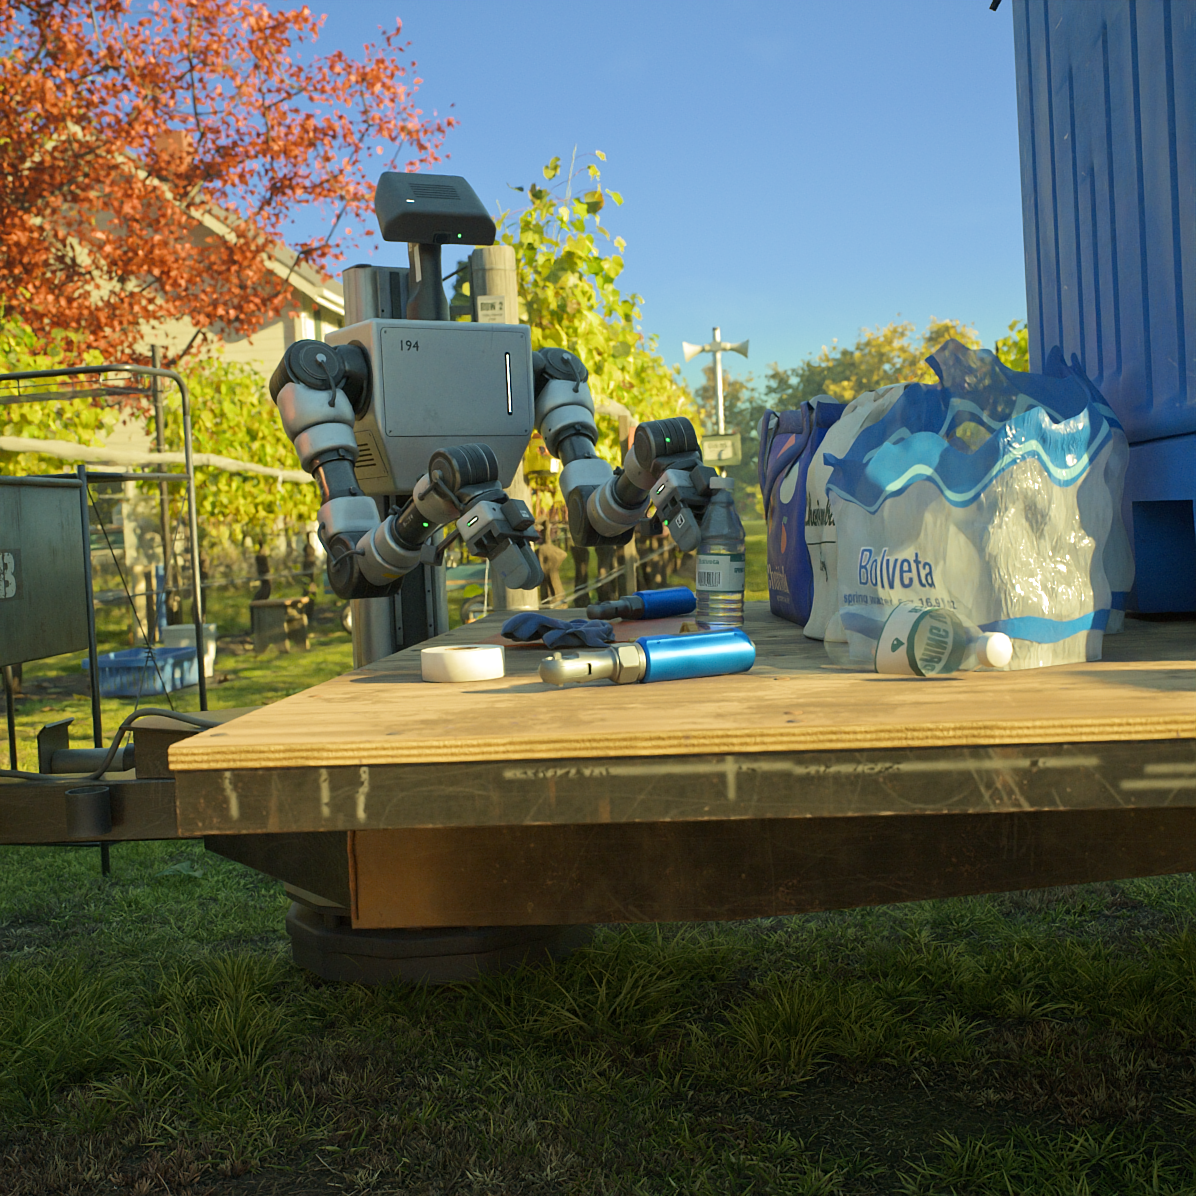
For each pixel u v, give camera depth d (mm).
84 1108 1903
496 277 4714
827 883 1418
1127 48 1680
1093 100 1842
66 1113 1822
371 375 2273
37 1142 1780
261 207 24094
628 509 2177
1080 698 1154
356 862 1457
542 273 5389
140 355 22459
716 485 1916
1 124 20113
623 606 2220
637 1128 1767
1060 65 2005
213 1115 1812
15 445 6646
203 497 9450
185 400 3574
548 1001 2167
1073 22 1921
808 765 1084
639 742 1091
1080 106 1909
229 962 2373
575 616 2426
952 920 2579
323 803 1117
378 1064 2024
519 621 1806
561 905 1441
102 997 2264
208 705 6353
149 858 3325
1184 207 1507
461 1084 1917
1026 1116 1759
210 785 1124
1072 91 1964
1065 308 2055
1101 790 1066
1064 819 1395
